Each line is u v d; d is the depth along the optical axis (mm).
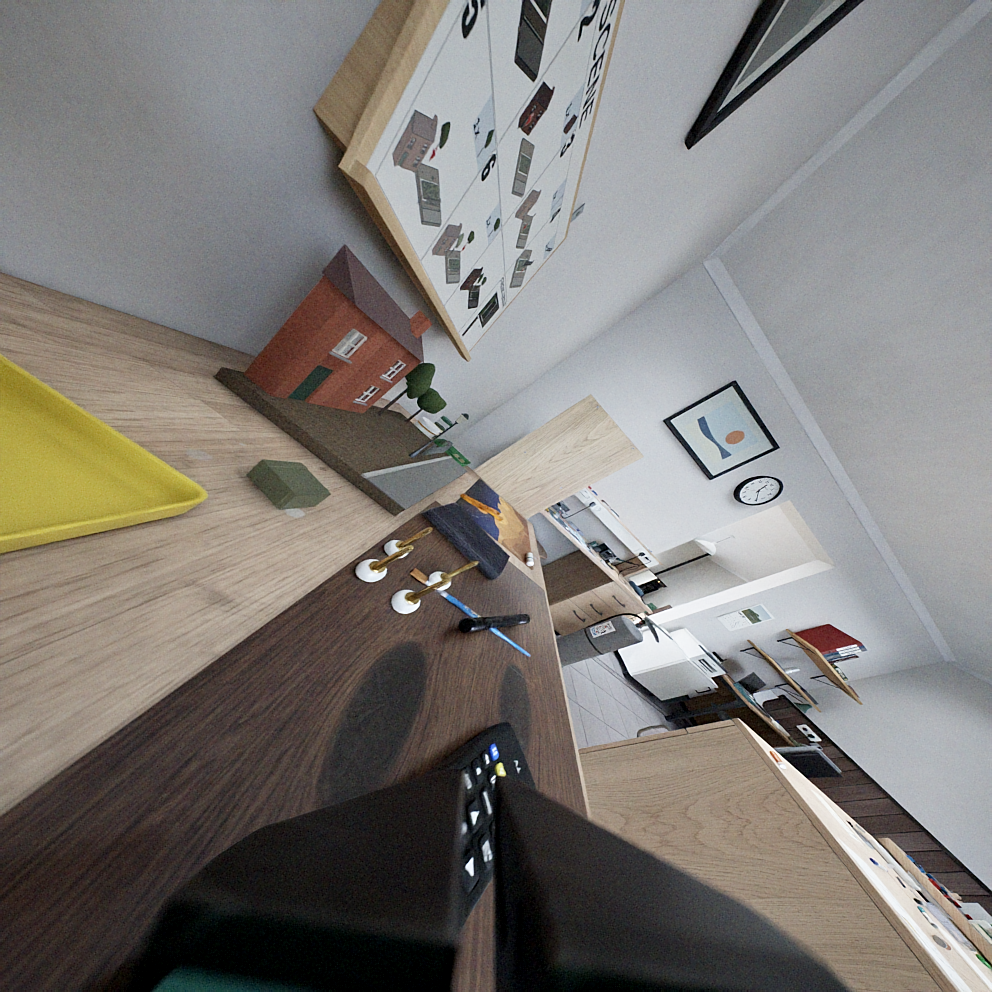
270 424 257
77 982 59
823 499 1967
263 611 138
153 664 100
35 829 67
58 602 94
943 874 1784
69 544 106
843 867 534
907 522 1762
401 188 217
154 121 157
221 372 243
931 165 788
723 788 708
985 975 662
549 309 782
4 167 143
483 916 114
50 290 187
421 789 51
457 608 257
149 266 210
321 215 246
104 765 79
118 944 64
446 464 561
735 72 360
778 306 1371
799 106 571
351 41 171
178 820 81
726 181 698
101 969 62
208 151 177
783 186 1018
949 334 1010
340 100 183
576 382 1769
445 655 204
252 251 240
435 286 338
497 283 441
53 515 107
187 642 110
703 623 2612
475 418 1734
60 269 186
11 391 123
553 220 413
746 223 1192
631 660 2536
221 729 100
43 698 80
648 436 1880
